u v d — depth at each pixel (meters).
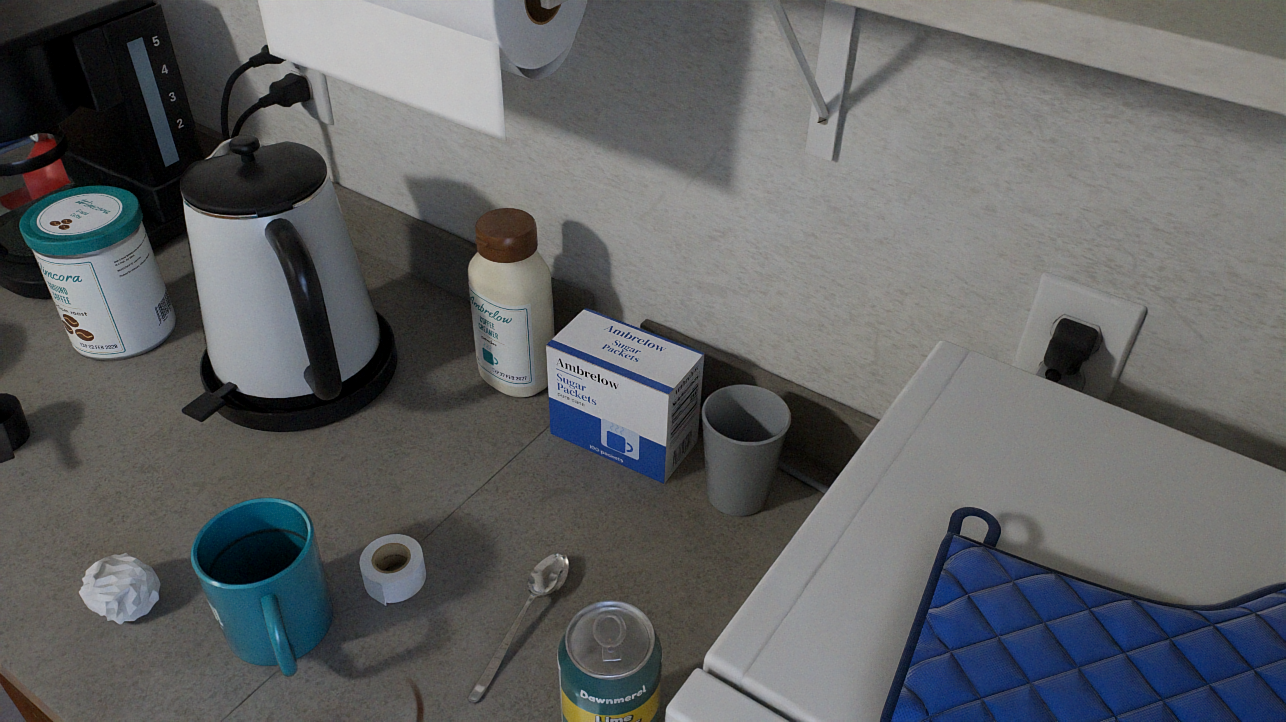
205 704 0.717
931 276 0.757
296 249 0.794
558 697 0.728
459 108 0.690
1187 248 0.638
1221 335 0.655
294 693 0.725
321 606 0.743
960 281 0.745
